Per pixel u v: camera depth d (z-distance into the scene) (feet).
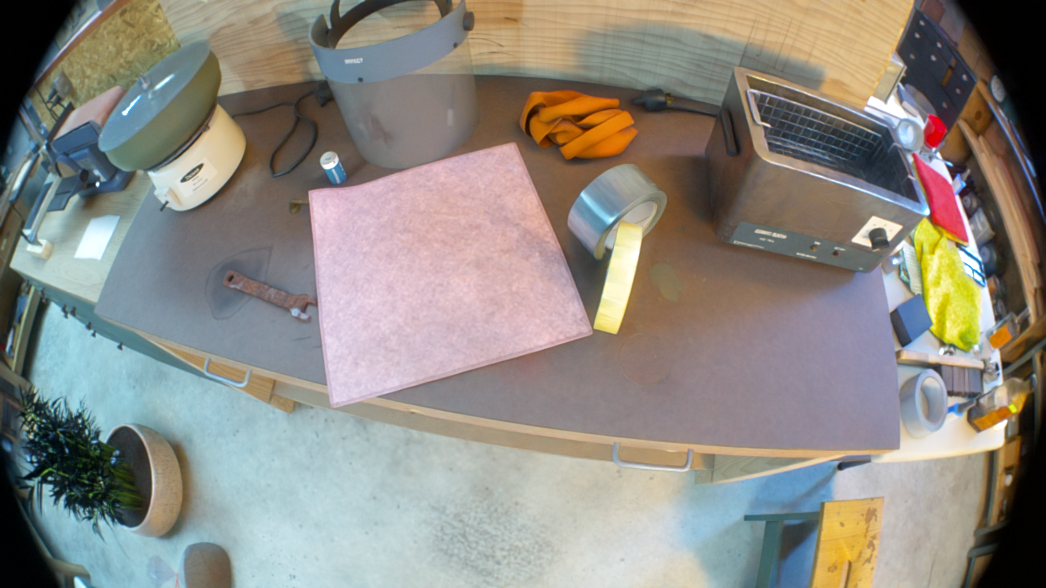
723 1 1.579
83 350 4.764
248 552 3.672
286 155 2.156
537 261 1.782
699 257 1.772
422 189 1.968
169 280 1.867
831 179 1.246
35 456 1.773
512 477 4.029
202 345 1.702
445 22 1.453
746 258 1.763
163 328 1.750
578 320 1.671
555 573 3.619
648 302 1.698
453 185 1.967
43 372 4.603
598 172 1.974
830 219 1.423
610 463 4.038
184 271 1.883
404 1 1.800
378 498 3.967
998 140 3.405
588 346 1.637
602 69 2.163
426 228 1.873
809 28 1.520
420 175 2.005
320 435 4.240
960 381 1.621
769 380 1.538
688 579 3.489
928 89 5.284
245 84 2.466
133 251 1.985
